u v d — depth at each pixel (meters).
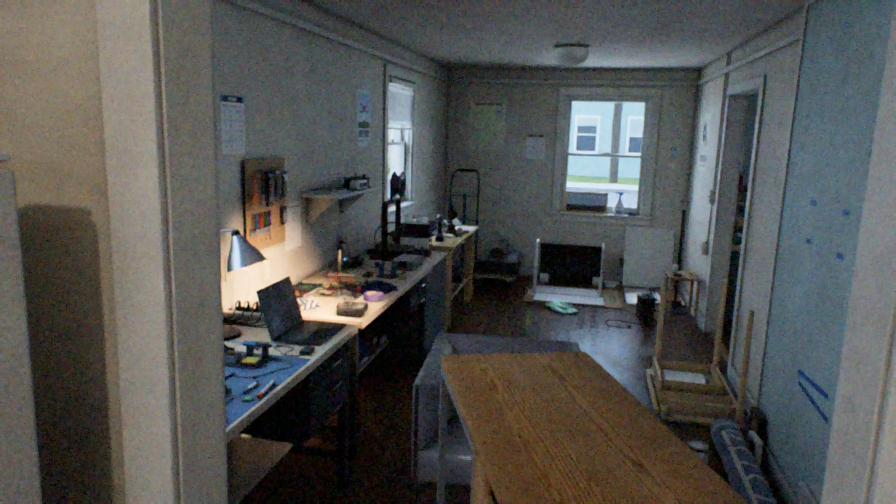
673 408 4.099
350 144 4.808
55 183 0.977
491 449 1.536
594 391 1.900
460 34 5.104
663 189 7.525
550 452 1.531
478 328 5.814
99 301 0.996
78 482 1.063
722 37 4.887
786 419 3.269
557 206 7.792
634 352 5.304
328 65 4.318
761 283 4.181
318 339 2.830
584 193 7.707
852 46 2.767
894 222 0.775
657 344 4.789
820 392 2.845
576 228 7.807
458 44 5.699
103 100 0.917
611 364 5.009
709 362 5.127
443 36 5.241
